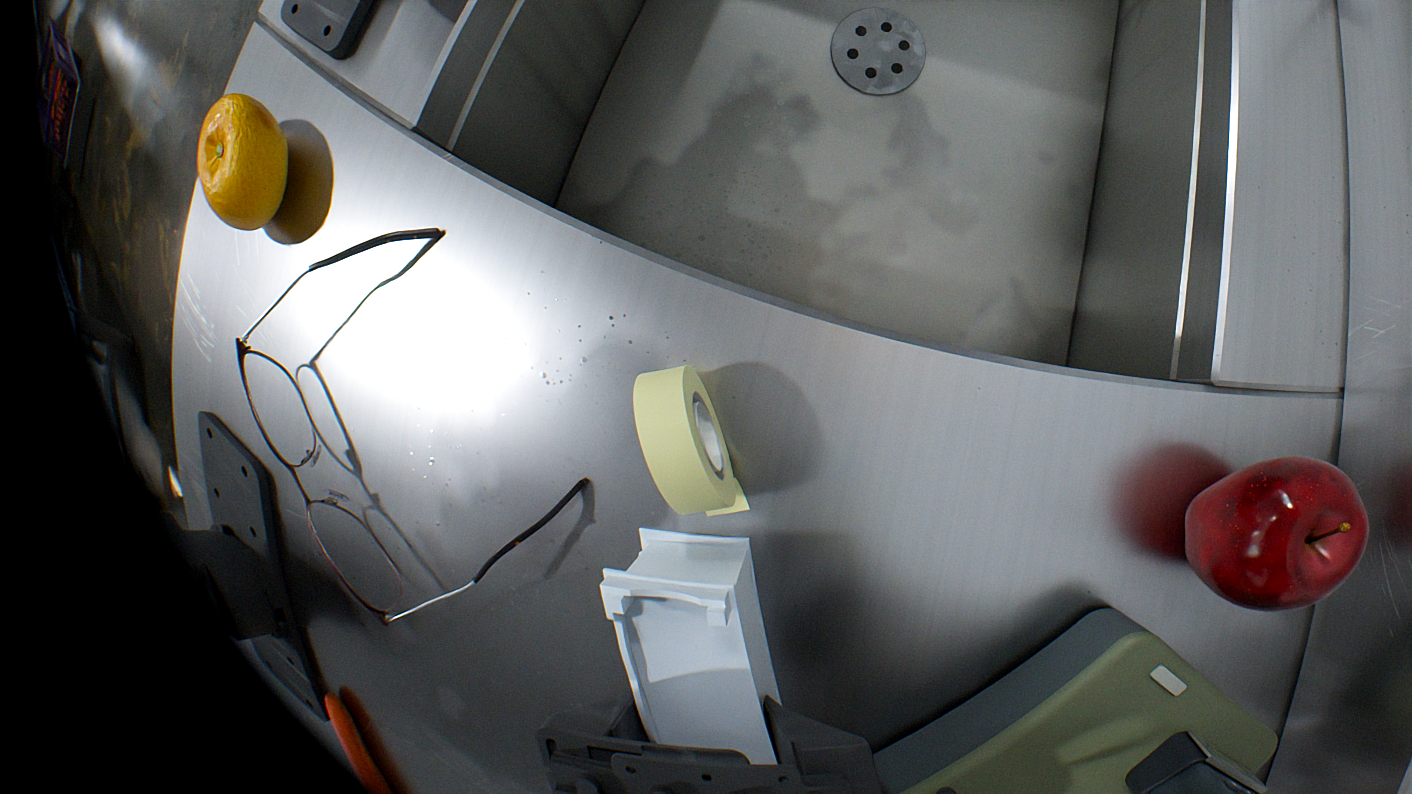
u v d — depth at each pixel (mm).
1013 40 561
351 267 146
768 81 466
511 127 287
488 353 167
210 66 494
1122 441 249
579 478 161
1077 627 191
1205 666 197
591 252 207
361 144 171
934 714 156
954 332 429
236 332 82
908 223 456
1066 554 215
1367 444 258
